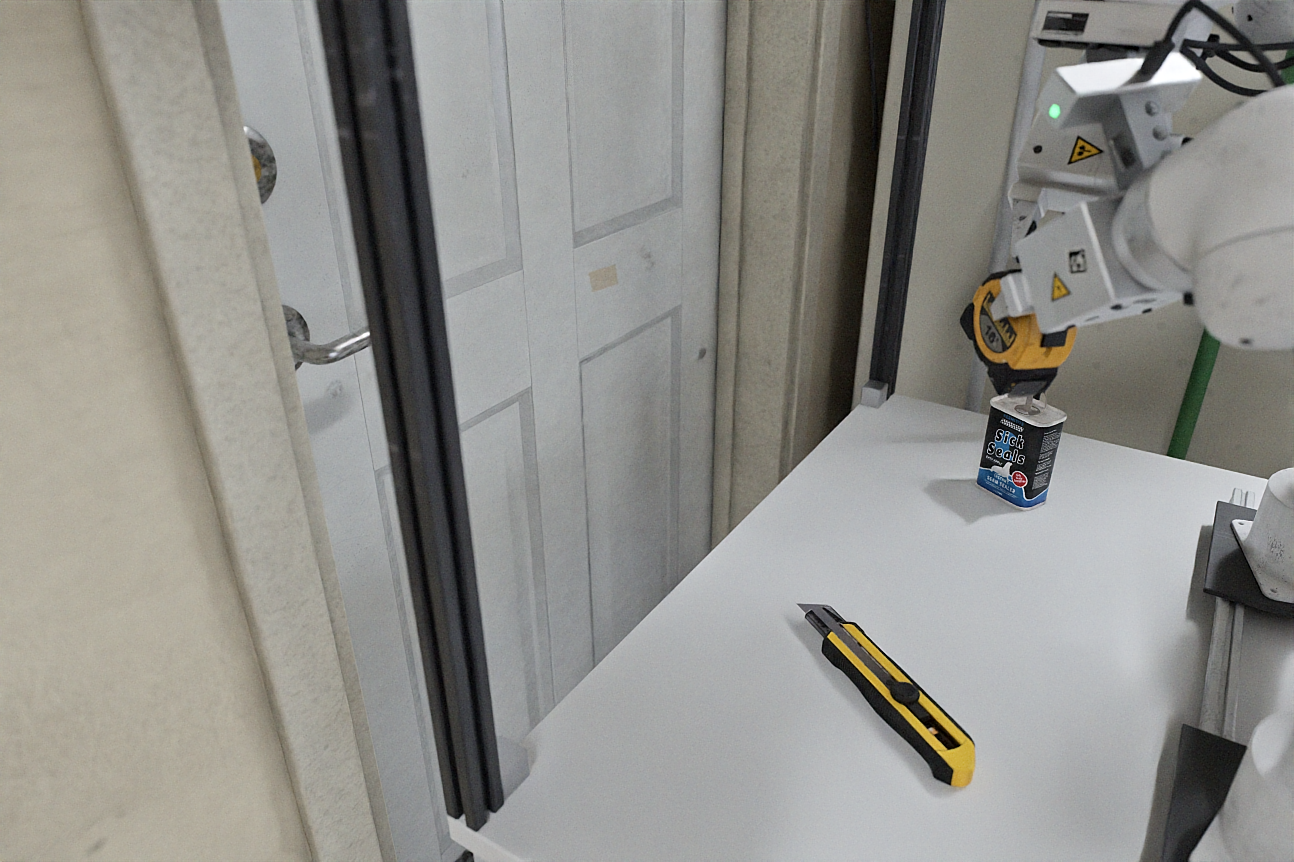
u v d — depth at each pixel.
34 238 0.465
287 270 0.727
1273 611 0.783
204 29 0.508
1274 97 0.417
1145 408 1.278
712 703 0.721
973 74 1.231
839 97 1.301
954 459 1.075
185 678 0.609
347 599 0.874
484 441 1.000
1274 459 1.213
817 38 1.174
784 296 1.326
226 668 0.635
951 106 1.262
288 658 0.660
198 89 0.502
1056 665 0.757
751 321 1.374
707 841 0.607
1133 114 0.509
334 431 0.809
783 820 0.621
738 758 0.671
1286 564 0.796
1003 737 0.687
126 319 0.515
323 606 0.677
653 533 1.398
